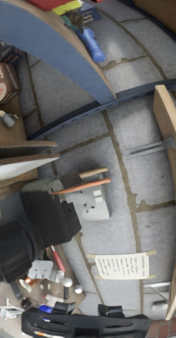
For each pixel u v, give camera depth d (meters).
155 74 0.262
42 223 0.126
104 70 0.327
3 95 0.352
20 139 0.475
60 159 0.464
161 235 0.355
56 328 0.080
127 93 0.315
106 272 0.475
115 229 0.425
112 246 0.442
